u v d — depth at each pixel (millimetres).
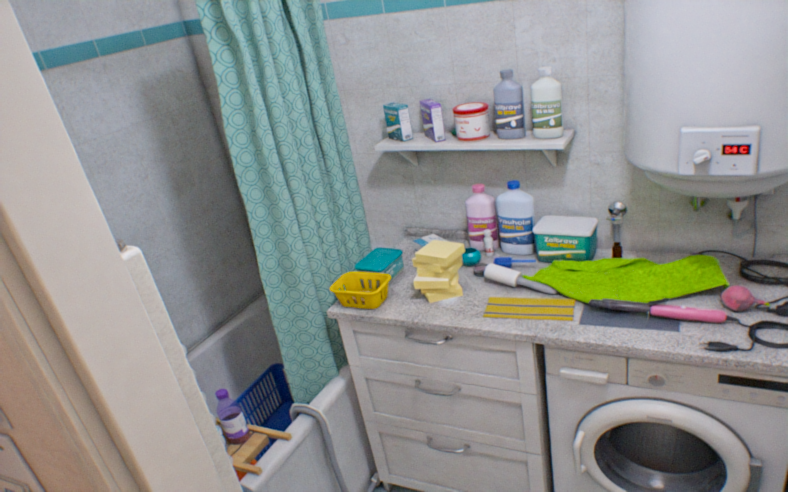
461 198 2256
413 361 1967
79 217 538
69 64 1962
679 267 1746
